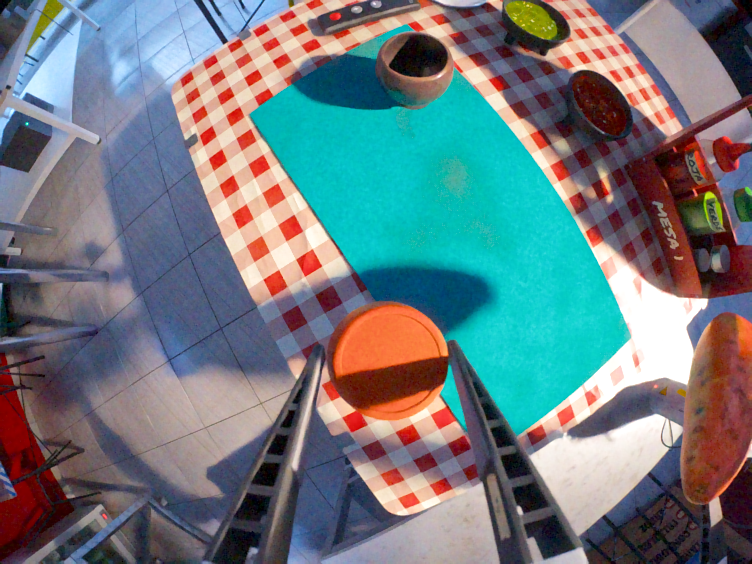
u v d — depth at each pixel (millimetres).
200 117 378
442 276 358
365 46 357
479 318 356
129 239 1175
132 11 1183
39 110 685
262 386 1142
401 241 360
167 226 1158
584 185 346
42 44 1307
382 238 361
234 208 375
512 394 355
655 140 333
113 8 1203
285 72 368
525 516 67
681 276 313
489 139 351
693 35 259
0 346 568
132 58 1175
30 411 1286
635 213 341
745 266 221
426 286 359
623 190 342
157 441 1188
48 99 988
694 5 502
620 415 519
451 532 547
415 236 359
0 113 469
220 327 1151
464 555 546
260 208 373
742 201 168
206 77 377
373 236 362
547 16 295
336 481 1132
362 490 899
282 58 368
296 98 365
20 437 1068
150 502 1084
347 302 368
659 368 510
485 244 354
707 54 258
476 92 350
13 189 1015
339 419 372
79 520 952
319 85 362
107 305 1192
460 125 352
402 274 361
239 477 1161
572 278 347
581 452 526
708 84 305
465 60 353
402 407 145
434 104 354
